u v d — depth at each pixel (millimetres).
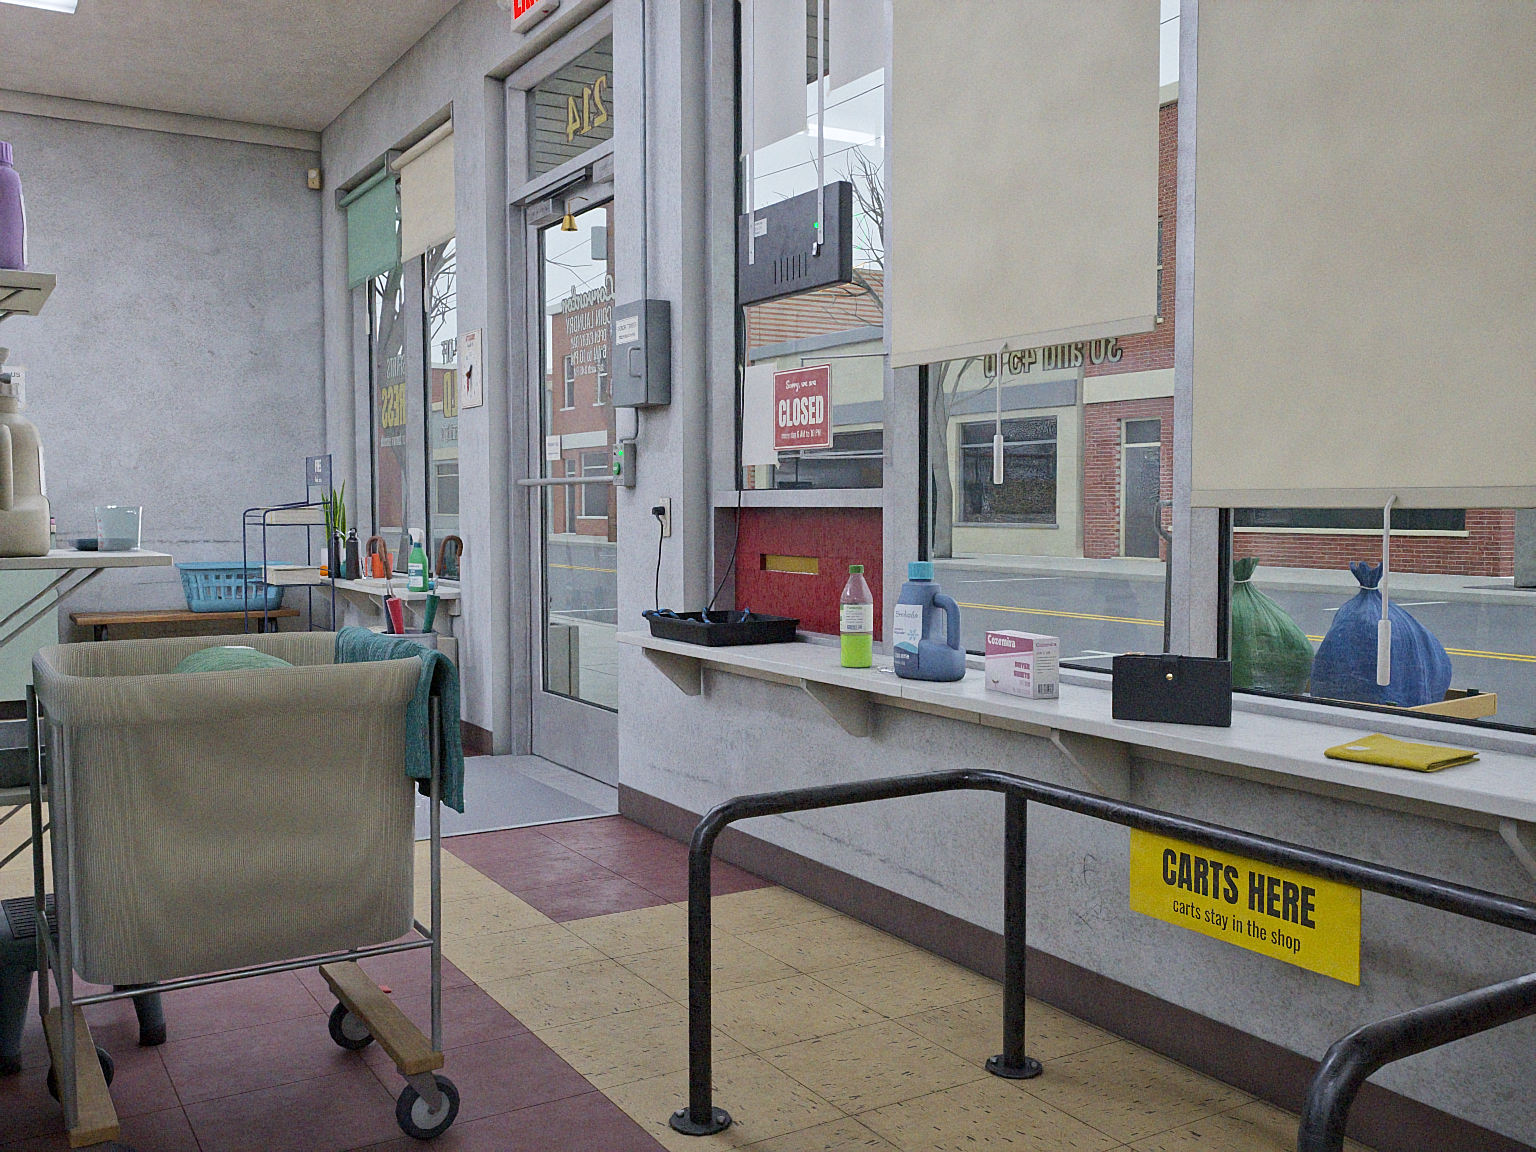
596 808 4500
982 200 2933
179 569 7182
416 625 6243
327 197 7356
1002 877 2863
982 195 2932
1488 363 1999
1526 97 1941
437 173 5967
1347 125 2183
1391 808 2075
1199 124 2434
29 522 2370
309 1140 2168
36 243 6779
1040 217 2783
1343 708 2322
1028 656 2571
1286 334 2292
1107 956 2613
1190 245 2488
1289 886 1929
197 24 5772
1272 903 1954
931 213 3081
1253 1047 2323
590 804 4560
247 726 1948
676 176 3993
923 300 3115
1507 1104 1954
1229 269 2387
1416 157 2085
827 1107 2282
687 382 4008
